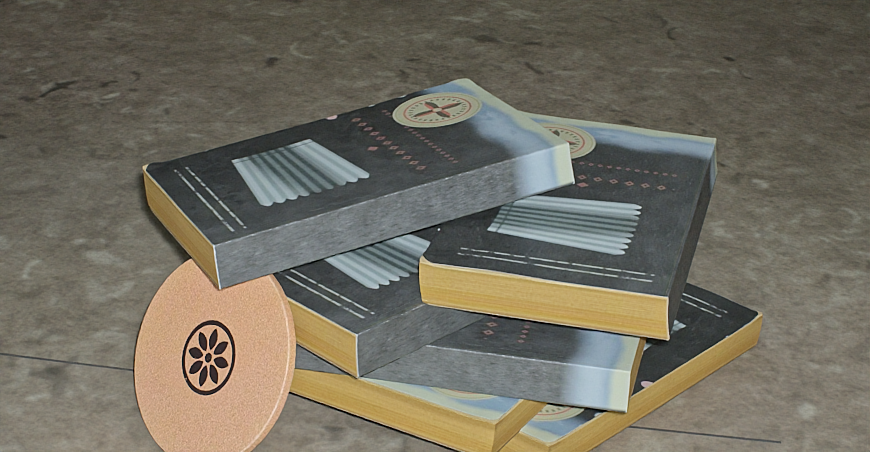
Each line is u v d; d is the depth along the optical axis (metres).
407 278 0.832
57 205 1.073
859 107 1.259
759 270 1.030
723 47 1.355
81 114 1.197
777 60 1.336
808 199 1.119
